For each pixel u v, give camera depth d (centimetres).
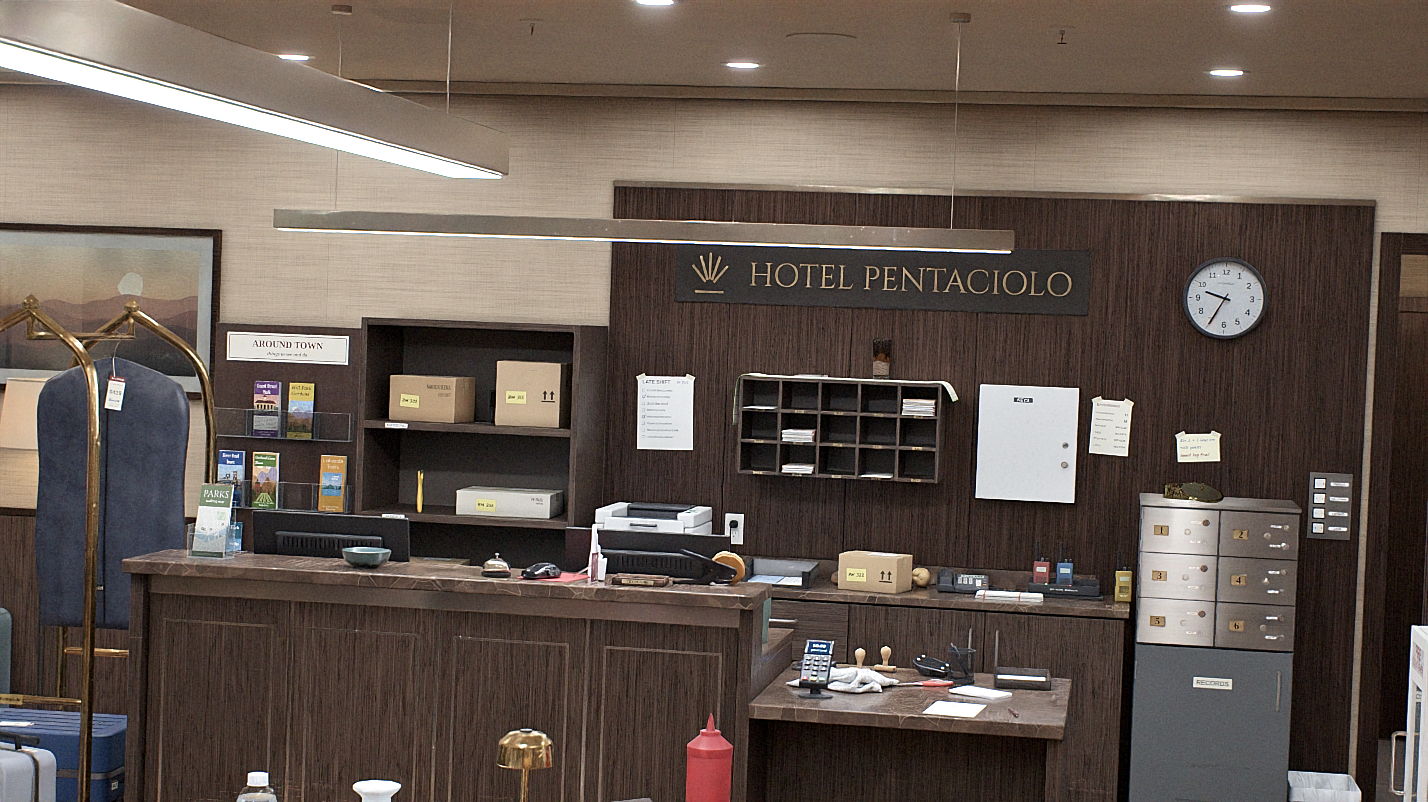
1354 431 829.0
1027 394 841.1
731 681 638.9
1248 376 835.2
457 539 891.3
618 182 874.7
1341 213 827.8
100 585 770.4
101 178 915.2
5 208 922.9
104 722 732.0
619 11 669.9
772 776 669.4
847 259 859.5
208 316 907.4
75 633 921.8
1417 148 824.4
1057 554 849.3
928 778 661.2
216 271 904.8
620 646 644.3
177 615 667.7
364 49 791.1
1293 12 622.5
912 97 853.3
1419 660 519.0
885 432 858.6
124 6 223.1
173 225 910.3
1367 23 638.4
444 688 653.8
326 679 660.2
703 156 871.2
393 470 887.6
